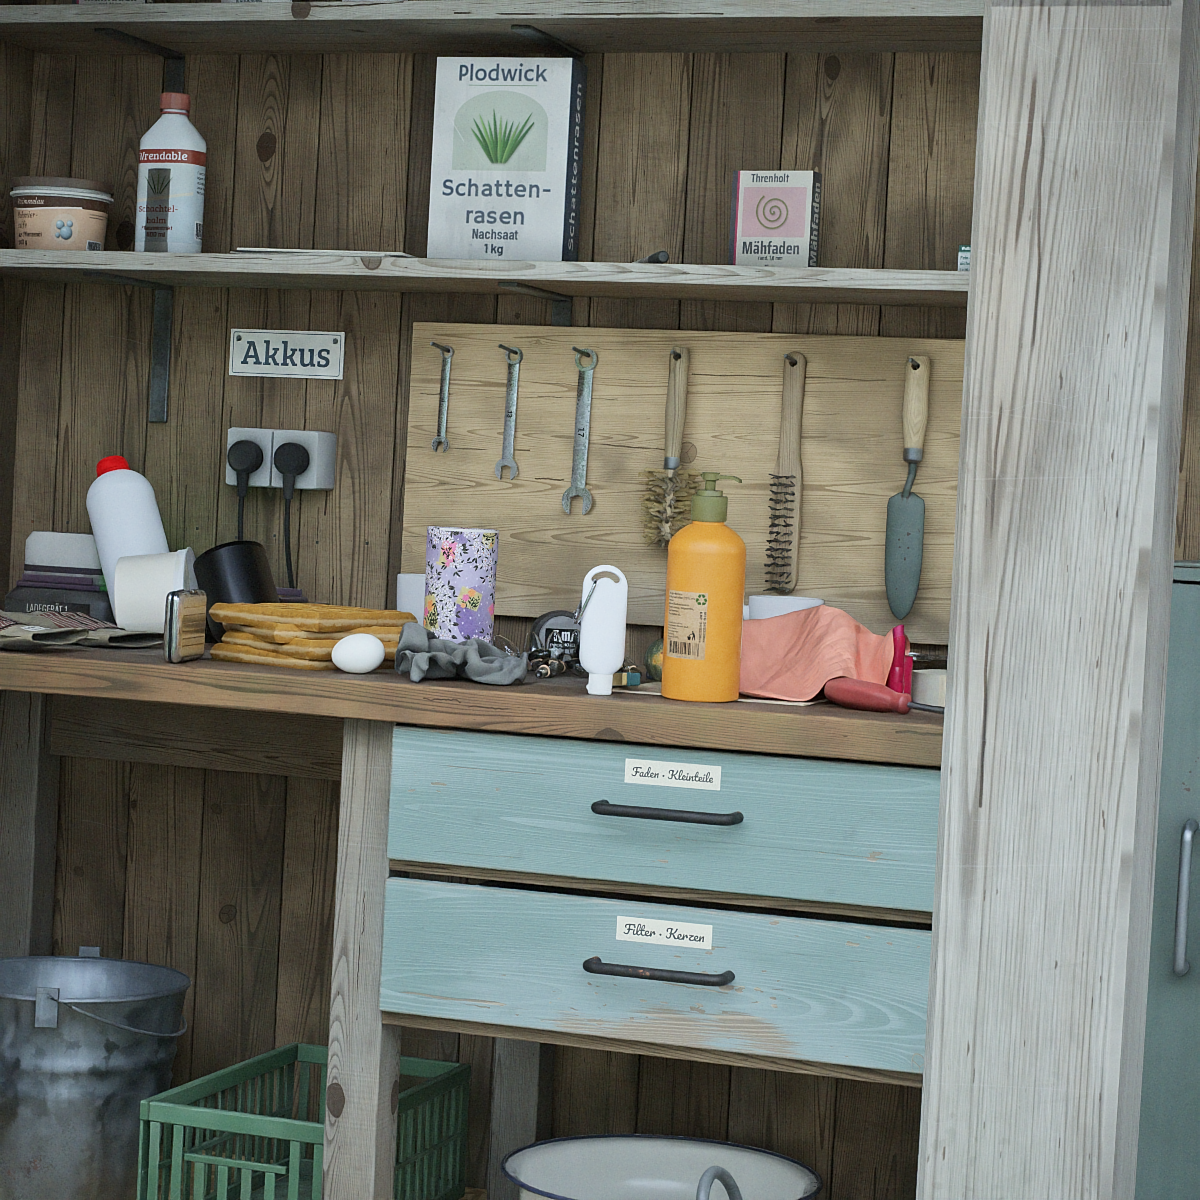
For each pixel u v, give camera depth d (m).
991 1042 1.420
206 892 3.631
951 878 1.426
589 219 3.447
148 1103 3.105
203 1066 3.637
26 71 3.675
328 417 3.565
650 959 2.805
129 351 3.655
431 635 3.013
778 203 3.229
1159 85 1.385
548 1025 2.842
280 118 3.580
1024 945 1.414
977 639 1.419
